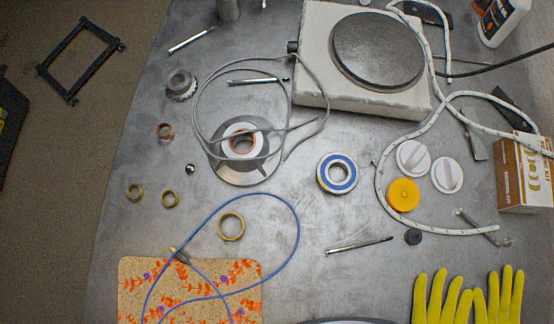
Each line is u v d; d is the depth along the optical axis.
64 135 1.455
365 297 0.376
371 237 0.402
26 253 1.242
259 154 0.405
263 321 0.369
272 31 0.520
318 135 0.453
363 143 0.447
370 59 0.424
